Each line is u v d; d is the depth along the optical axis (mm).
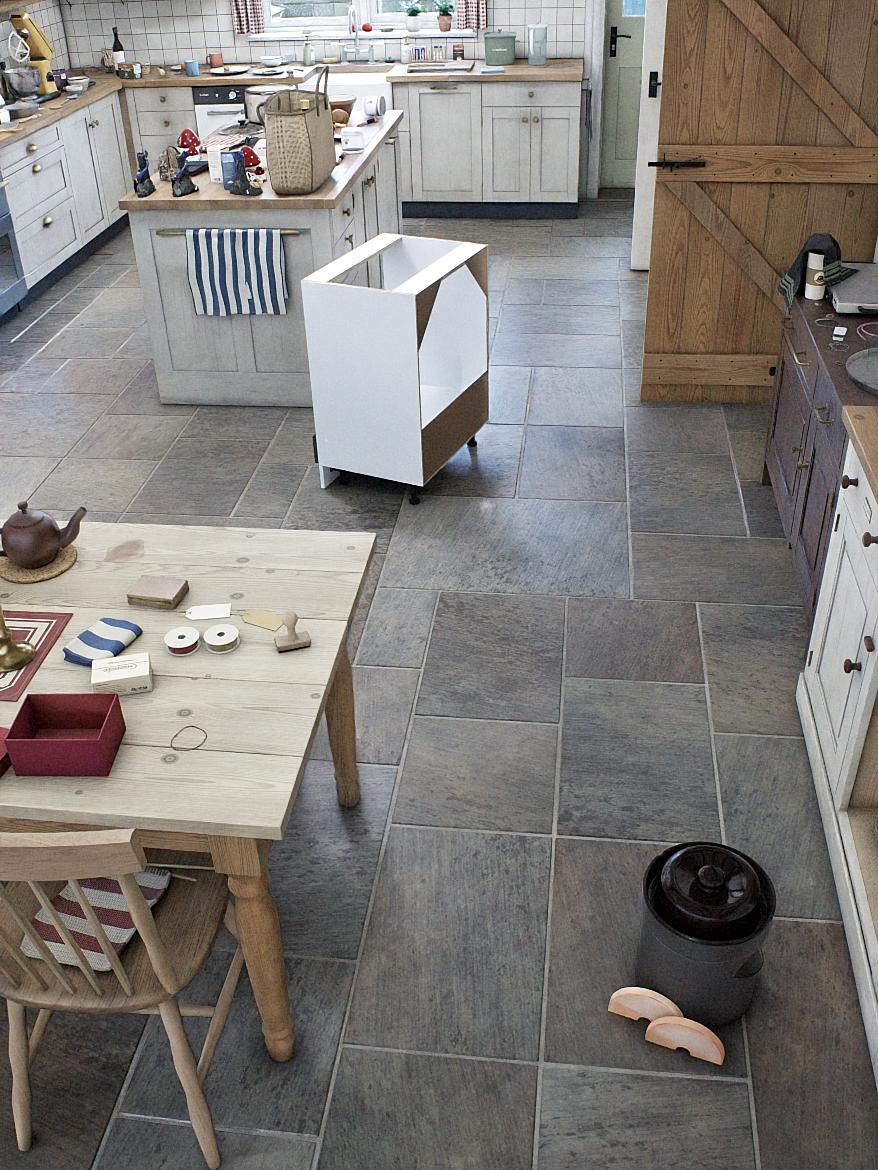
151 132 7140
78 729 1944
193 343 4755
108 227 7087
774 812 2764
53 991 1847
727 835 2705
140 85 6960
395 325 3710
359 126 5442
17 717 1856
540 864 2647
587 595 3587
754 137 4140
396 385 3836
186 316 4688
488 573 3711
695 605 3526
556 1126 2093
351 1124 2109
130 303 6075
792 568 3683
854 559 2574
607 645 3361
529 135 6873
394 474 4045
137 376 5208
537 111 6787
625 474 4264
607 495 4128
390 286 4319
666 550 3799
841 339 3193
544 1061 2214
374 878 2630
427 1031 2277
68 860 1515
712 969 2144
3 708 2002
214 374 4817
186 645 2111
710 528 3911
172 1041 1926
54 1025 2305
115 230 7197
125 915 1973
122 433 4695
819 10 3874
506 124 6861
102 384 5142
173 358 4806
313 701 1996
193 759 1877
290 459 4445
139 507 4155
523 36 7085
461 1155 2051
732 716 3073
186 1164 2046
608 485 4191
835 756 2664
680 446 4445
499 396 4891
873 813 2602
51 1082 2193
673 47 3990
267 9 7352
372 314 3728
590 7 6948
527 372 5104
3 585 2344
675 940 2129
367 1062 2220
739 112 4096
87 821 1792
